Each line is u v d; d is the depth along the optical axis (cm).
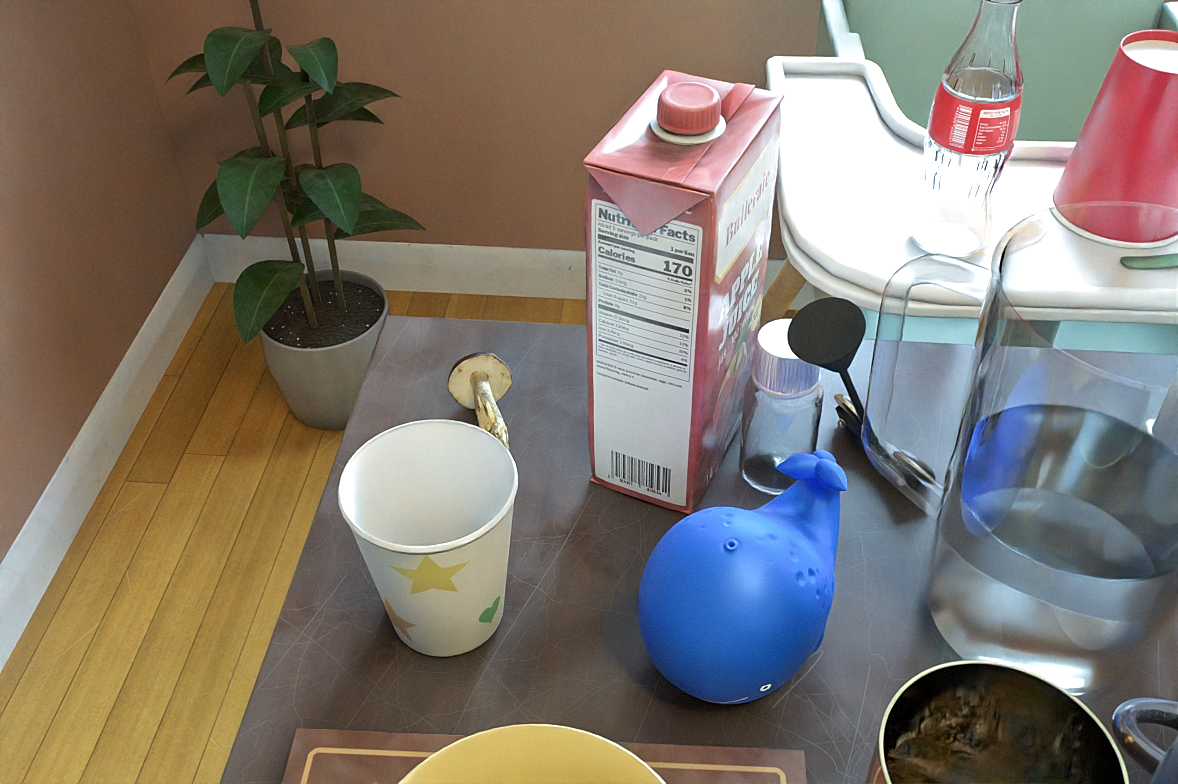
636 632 53.8
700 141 48.7
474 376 63.8
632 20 162.2
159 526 158.1
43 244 147.6
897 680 51.8
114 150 164.4
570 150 177.0
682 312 50.6
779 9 159.3
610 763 43.5
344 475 49.2
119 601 148.8
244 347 186.0
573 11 162.1
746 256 53.1
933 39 110.9
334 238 159.6
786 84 91.4
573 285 192.8
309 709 50.9
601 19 162.5
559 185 181.4
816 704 50.9
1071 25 109.5
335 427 170.6
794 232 75.3
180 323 186.3
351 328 164.4
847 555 57.1
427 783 43.0
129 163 169.0
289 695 51.4
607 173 47.5
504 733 43.7
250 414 174.4
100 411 163.0
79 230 156.1
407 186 183.9
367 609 54.9
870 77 90.5
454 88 171.7
